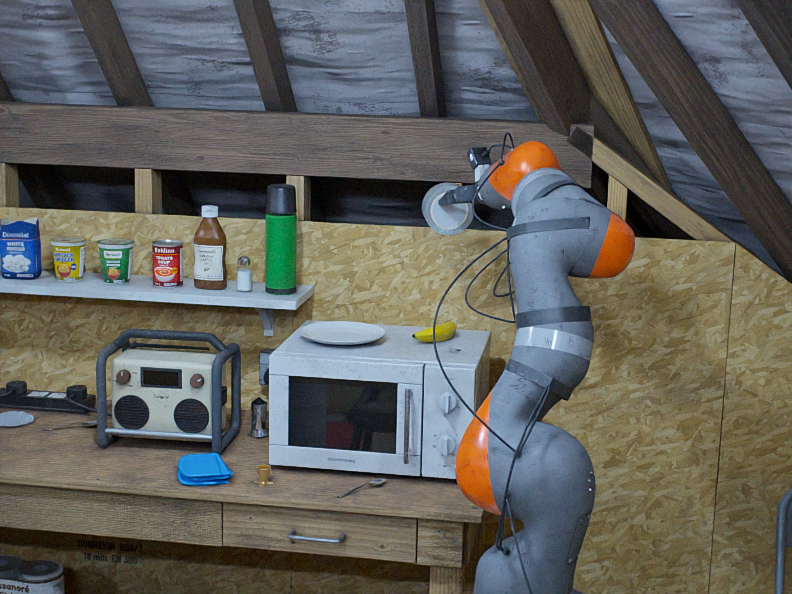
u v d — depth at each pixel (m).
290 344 2.940
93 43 3.145
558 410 3.219
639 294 3.127
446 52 3.155
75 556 3.531
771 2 2.303
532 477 2.123
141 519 2.813
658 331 3.137
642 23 2.675
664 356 3.147
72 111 3.289
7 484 2.851
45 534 3.534
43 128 3.311
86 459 2.946
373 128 3.167
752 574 3.219
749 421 3.143
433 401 2.802
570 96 3.064
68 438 3.089
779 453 3.147
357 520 2.726
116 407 3.020
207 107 3.457
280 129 3.207
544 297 2.203
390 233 3.201
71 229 3.342
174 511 2.795
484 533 3.260
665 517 3.227
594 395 3.196
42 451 2.993
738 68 2.684
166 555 3.484
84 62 3.367
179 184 3.733
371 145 3.176
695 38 2.697
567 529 2.142
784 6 2.323
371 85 3.287
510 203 2.646
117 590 3.531
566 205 2.236
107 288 3.162
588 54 3.009
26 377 3.448
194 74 3.347
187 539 2.803
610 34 2.890
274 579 3.444
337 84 3.302
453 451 2.817
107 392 3.417
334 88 3.318
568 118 3.071
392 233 3.200
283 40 3.196
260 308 3.189
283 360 2.841
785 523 3.082
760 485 3.170
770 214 2.997
